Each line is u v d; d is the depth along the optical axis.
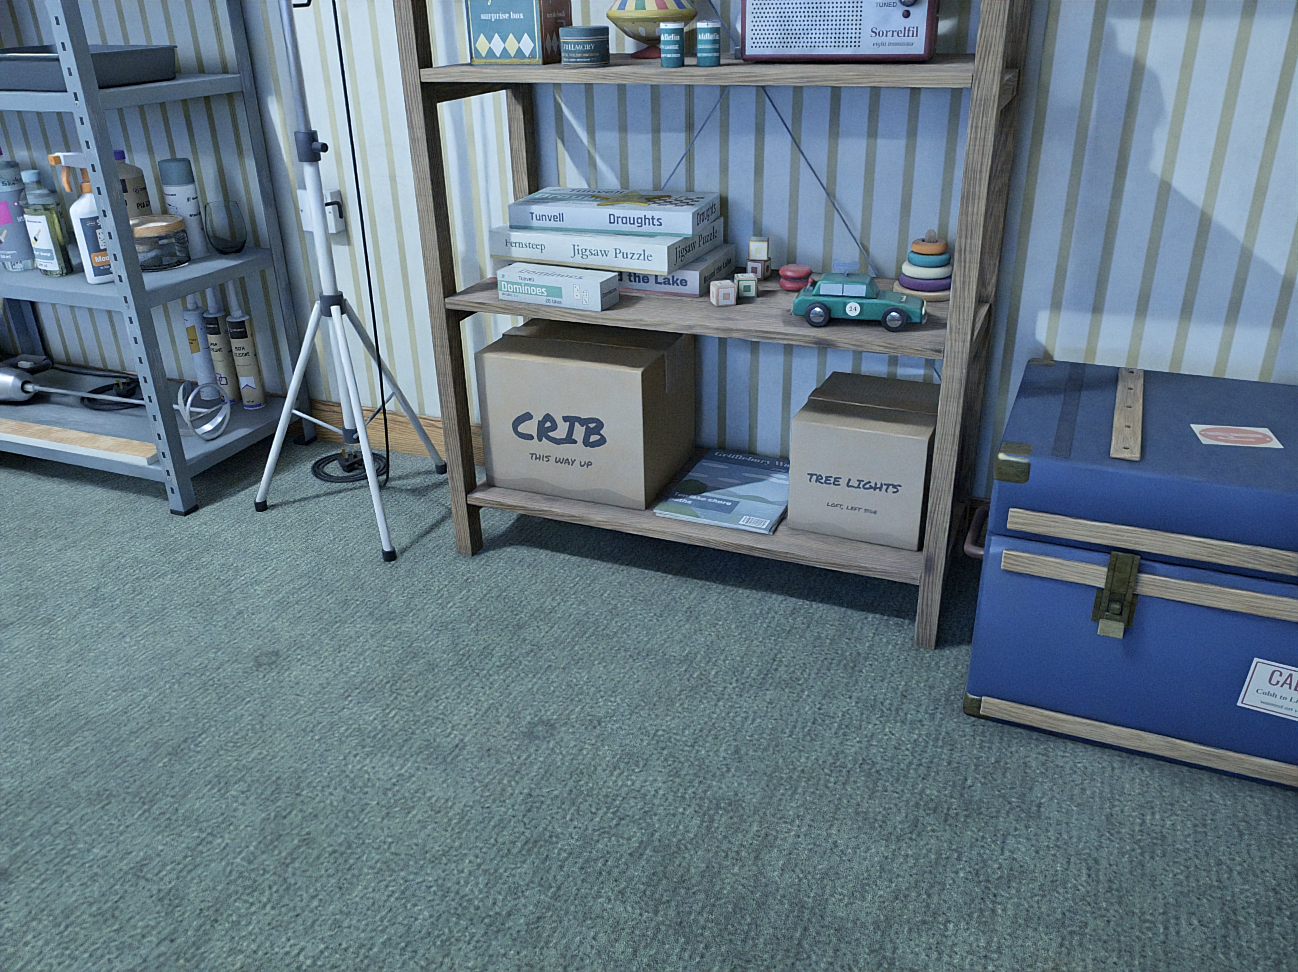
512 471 1.921
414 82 1.618
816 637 1.712
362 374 2.395
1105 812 1.342
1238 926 1.179
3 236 2.137
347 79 2.095
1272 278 1.607
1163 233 1.640
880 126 1.738
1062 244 1.704
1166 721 1.398
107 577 1.945
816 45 1.478
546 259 1.773
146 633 1.772
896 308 1.521
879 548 1.709
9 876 1.291
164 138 2.338
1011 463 1.338
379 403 2.411
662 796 1.389
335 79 2.105
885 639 1.702
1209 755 1.384
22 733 1.540
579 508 1.865
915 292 1.676
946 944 1.167
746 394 2.037
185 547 2.042
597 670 1.645
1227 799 1.358
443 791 1.408
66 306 2.688
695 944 1.175
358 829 1.348
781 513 1.812
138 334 1.995
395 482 2.285
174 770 1.459
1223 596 1.291
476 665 1.665
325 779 1.435
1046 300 1.749
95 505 2.219
